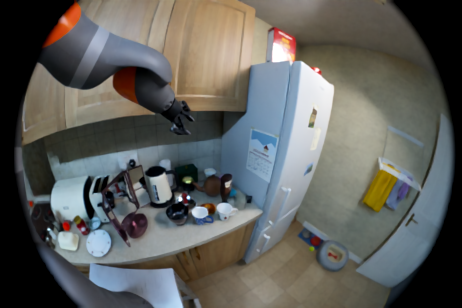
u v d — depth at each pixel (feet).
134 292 0.676
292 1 1.576
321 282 2.614
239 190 3.202
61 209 0.898
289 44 2.060
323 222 4.602
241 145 2.982
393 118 2.055
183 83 1.755
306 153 2.540
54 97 0.511
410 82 1.056
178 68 1.626
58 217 0.777
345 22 1.490
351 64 2.794
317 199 4.866
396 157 2.112
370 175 2.990
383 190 2.231
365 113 2.913
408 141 1.651
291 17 2.317
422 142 1.108
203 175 3.648
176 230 1.934
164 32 1.227
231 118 3.136
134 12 0.776
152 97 1.013
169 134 2.902
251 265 3.699
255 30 2.919
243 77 2.257
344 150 3.786
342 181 3.928
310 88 1.847
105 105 1.193
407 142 1.691
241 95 2.388
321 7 1.394
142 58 0.645
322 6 1.339
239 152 3.081
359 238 3.081
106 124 1.944
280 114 2.027
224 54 1.884
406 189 1.495
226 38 1.762
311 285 2.617
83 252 0.754
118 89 0.790
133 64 0.612
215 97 2.128
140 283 0.842
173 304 0.733
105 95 1.149
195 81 1.836
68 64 0.187
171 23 1.201
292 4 1.699
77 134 1.518
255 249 3.254
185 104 1.643
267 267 3.604
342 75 3.231
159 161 2.975
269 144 2.320
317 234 4.777
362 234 3.006
